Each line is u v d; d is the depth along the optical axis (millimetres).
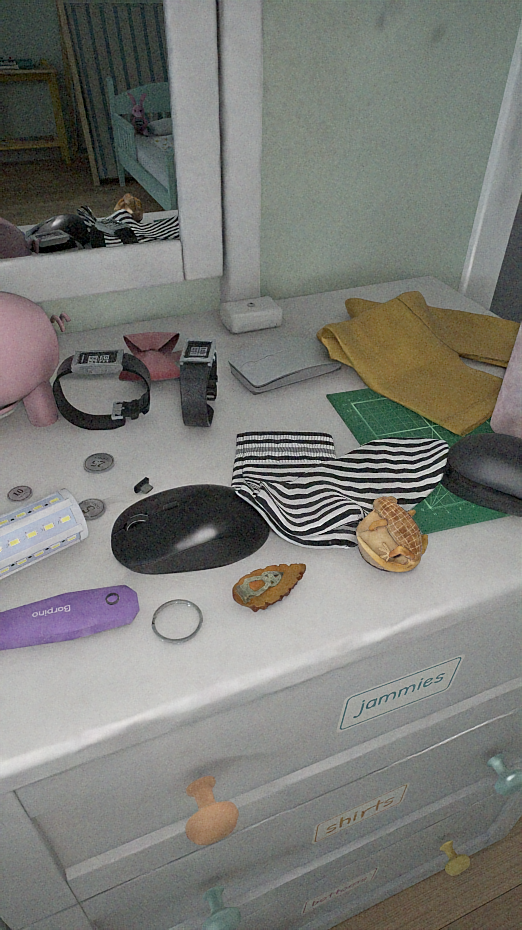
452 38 623
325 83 602
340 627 344
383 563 360
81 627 330
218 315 667
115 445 478
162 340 578
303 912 720
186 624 345
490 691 506
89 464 455
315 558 386
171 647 333
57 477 446
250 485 401
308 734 421
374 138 655
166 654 329
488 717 526
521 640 468
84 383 551
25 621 330
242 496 374
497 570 379
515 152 717
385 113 644
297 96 599
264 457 460
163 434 490
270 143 616
